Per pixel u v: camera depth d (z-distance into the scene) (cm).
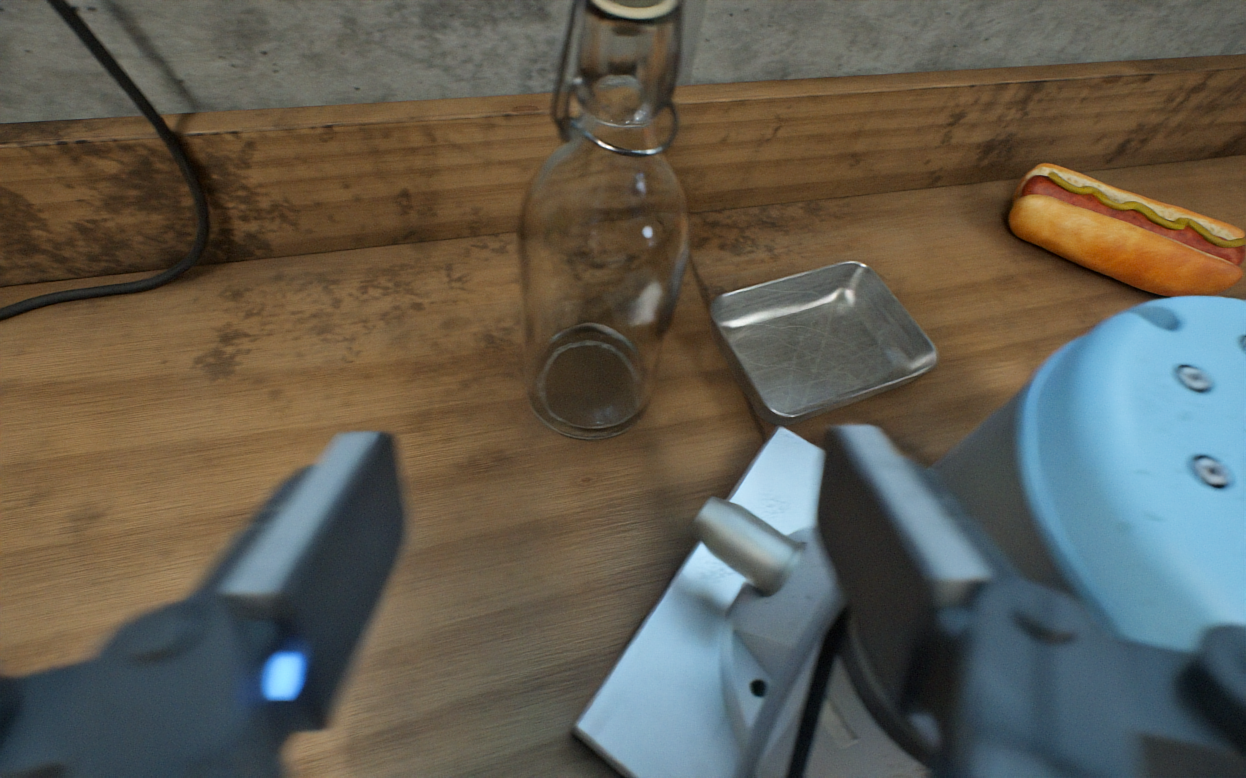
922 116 44.0
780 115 40.7
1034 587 6.8
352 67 33.7
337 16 31.5
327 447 33.1
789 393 38.0
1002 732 5.3
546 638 29.2
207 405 33.6
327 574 7.8
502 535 31.6
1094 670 5.8
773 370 38.8
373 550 9.3
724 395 37.6
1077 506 11.5
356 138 34.4
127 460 31.6
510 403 35.7
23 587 28.0
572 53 36.2
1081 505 11.4
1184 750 5.8
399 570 30.1
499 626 29.2
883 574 8.3
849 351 40.3
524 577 30.6
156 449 32.0
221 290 37.8
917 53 42.3
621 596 30.6
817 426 37.2
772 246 45.1
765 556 25.2
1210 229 44.7
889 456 9.3
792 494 32.7
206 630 6.2
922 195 50.1
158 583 28.7
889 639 8.1
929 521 7.9
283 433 33.3
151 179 33.3
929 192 50.4
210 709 5.4
